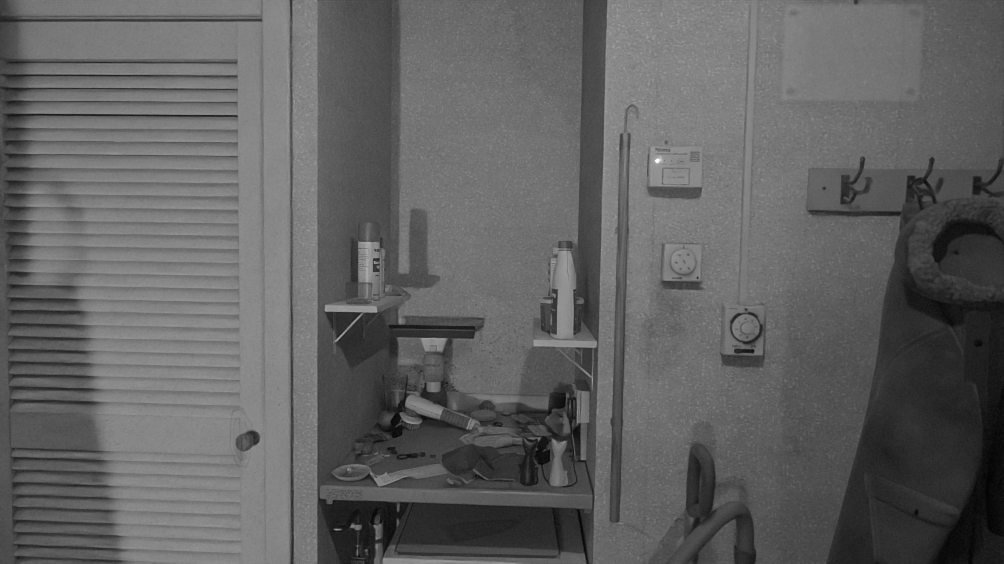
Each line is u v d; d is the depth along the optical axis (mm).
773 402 1434
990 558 1430
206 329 1499
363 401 1897
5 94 1482
